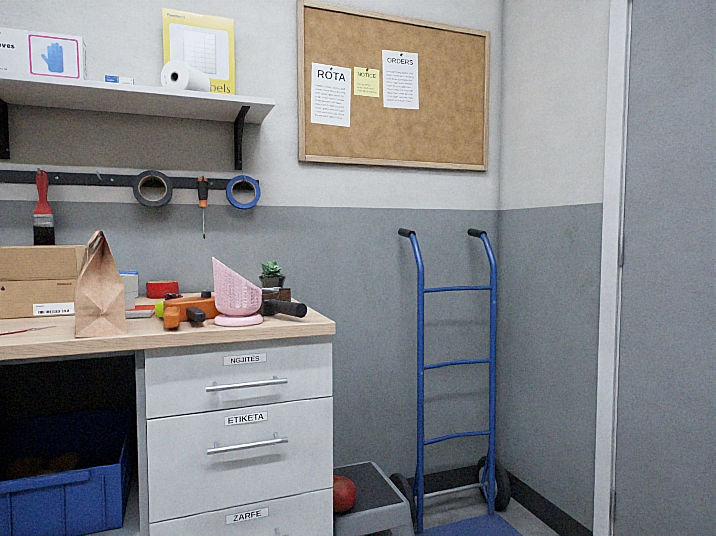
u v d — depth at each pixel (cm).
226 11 162.8
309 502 112.4
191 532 103.4
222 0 162.2
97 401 154.4
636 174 144.2
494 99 202.2
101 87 127.7
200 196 157.7
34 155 146.1
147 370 98.3
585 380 164.2
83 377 152.6
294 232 175.6
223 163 165.4
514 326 198.3
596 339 159.4
